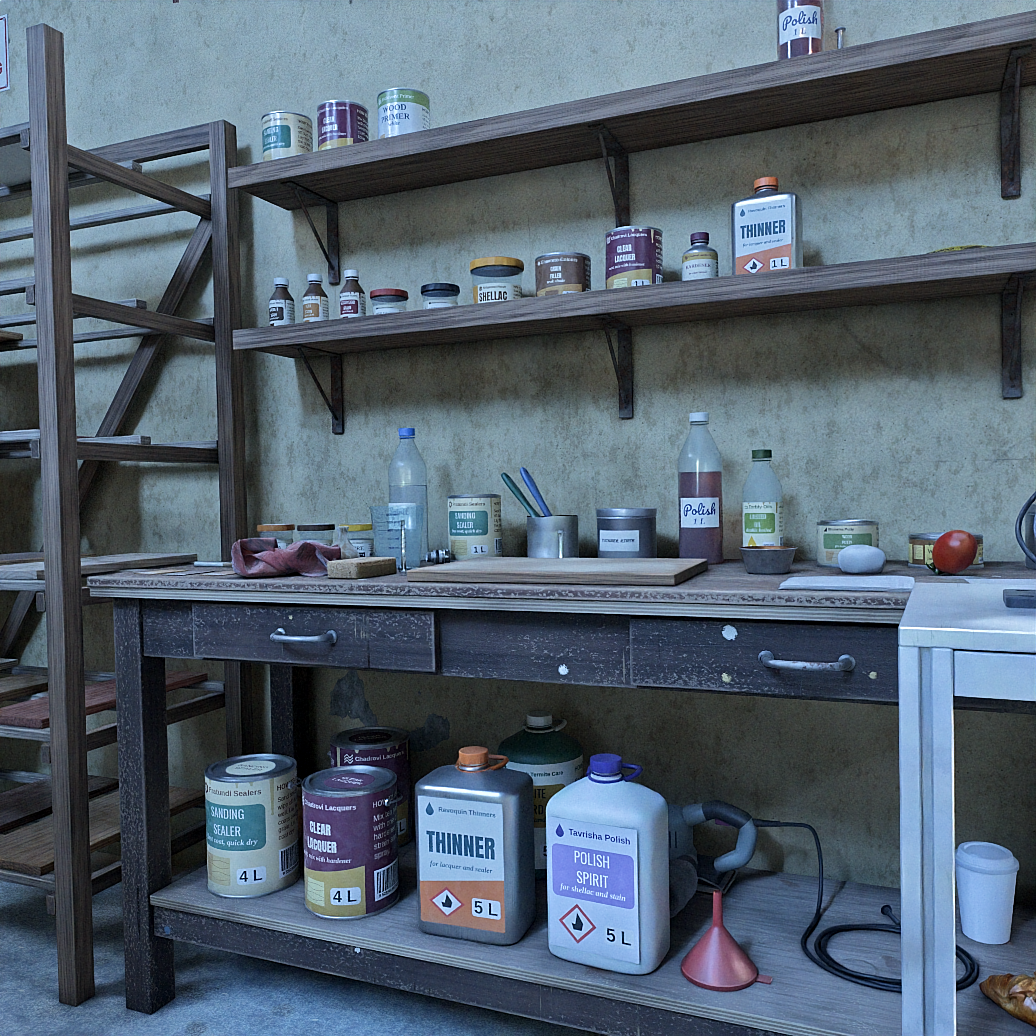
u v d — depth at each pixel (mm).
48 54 1660
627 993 1313
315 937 1522
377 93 2032
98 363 2378
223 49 2192
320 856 1554
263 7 2143
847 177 1659
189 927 1638
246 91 2169
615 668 1309
